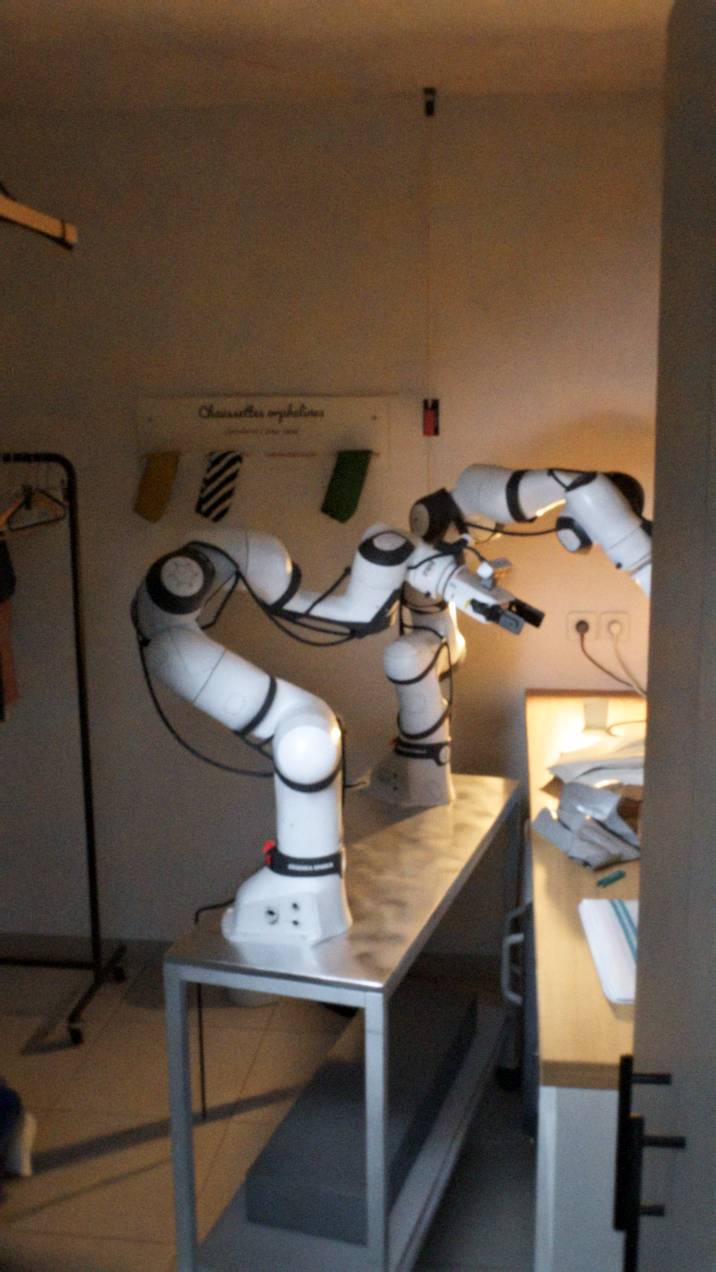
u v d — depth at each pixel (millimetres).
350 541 3455
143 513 3444
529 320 3286
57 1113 2957
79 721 3654
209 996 3556
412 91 3149
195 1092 3049
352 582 2198
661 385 1177
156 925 3748
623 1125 1042
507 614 2130
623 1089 1036
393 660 2627
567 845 2182
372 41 2716
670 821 1069
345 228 3298
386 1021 1905
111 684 3620
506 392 3328
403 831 2563
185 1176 2057
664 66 2922
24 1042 3296
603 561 3381
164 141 3312
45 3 2432
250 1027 3374
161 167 3326
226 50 2773
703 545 908
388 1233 1982
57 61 2839
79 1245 2479
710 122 892
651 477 3324
